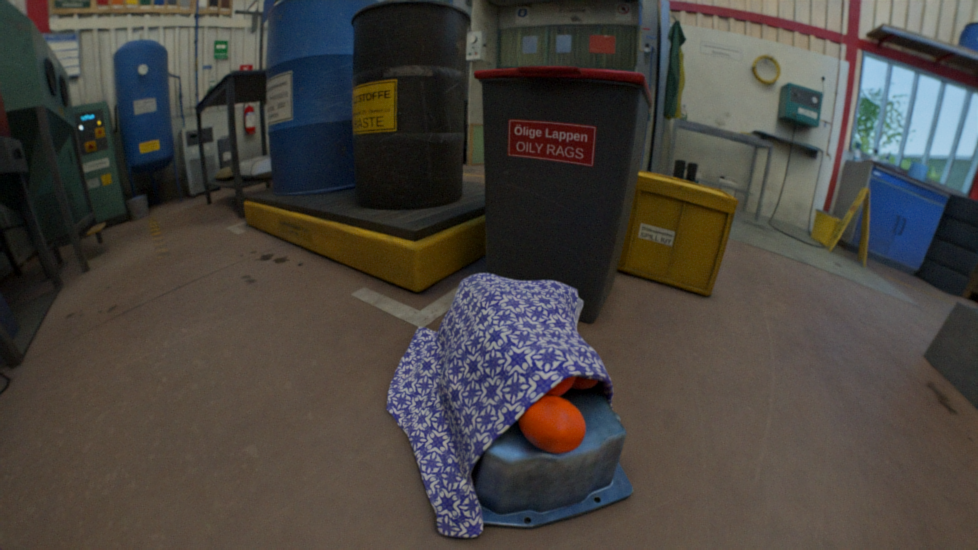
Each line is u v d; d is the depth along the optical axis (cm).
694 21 222.6
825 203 211.8
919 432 24.5
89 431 25.7
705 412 44.0
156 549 17.1
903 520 14.4
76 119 110.0
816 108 170.3
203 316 63.0
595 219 59.1
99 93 143.9
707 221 75.4
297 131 105.8
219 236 122.6
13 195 50.6
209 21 212.9
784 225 229.3
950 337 34.4
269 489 30.0
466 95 329.9
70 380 32.4
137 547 16.1
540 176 61.5
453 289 82.1
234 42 254.1
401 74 72.9
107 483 20.6
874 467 23.6
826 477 26.1
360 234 83.0
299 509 28.7
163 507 22.0
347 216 86.5
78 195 130.9
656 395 49.0
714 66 232.0
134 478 23.4
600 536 28.0
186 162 230.8
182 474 27.3
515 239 70.9
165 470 26.7
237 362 50.7
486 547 27.6
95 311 56.5
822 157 185.1
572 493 30.1
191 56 216.7
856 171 162.3
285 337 59.8
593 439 28.8
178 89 221.5
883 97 130.3
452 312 48.6
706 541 24.4
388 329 65.4
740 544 22.6
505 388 31.2
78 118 111.2
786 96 186.3
